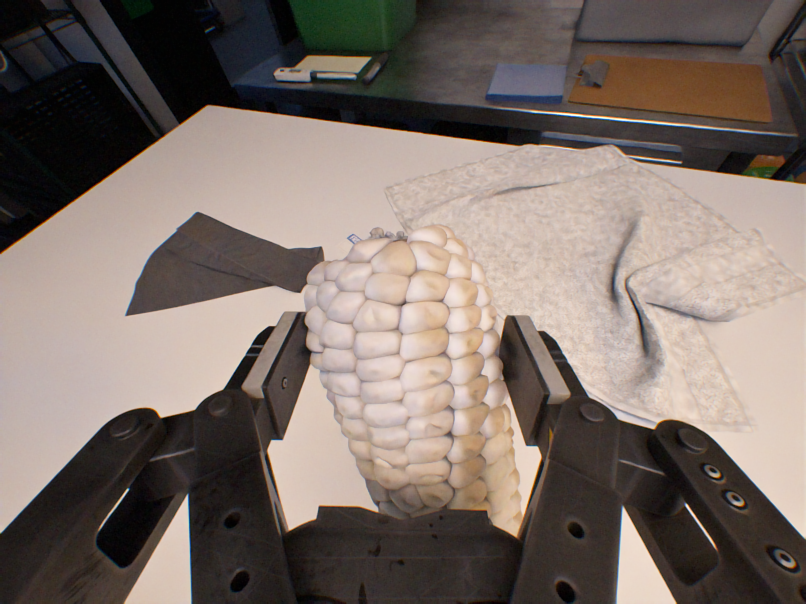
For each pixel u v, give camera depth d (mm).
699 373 327
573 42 820
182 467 76
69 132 1761
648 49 758
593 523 53
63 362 418
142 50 1799
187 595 273
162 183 629
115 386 391
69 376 406
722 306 331
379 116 1492
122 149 1901
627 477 74
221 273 477
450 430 104
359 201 538
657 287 355
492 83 719
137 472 69
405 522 59
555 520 53
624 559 258
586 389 330
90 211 601
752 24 688
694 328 353
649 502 75
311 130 684
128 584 67
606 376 334
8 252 558
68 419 373
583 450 69
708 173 491
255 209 555
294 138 673
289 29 3486
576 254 426
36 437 365
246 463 61
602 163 507
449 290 102
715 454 68
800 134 994
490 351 110
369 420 103
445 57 848
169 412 366
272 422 92
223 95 3018
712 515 59
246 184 599
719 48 726
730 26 703
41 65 2050
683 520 76
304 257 463
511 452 121
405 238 122
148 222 565
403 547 55
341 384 105
